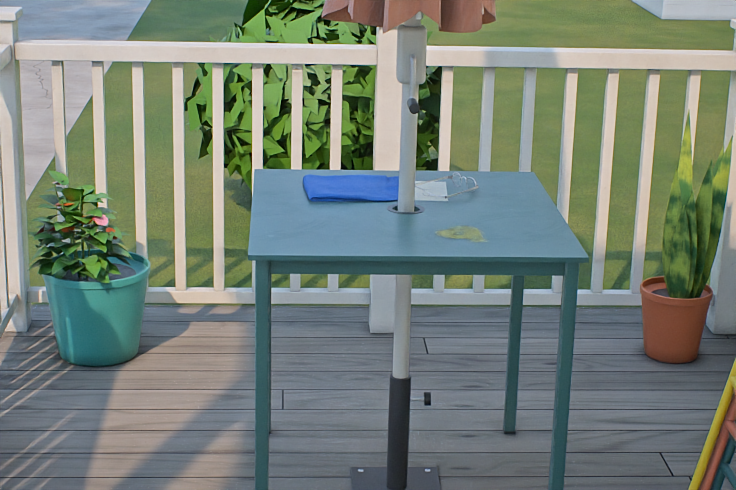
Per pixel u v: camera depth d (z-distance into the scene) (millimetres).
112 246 4294
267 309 3109
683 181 4428
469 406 4126
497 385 4277
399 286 3460
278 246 3117
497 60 4425
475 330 4708
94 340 4290
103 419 3980
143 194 4510
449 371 4371
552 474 3264
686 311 4395
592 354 4532
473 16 3140
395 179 3647
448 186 3624
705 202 4303
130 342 4360
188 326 4678
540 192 3591
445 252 3106
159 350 4474
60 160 4464
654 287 4556
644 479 3712
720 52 4489
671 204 4350
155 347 4497
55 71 4382
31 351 4440
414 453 3825
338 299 4643
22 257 4520
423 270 3112
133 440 3857
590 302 4693
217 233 4561
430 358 4467
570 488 3654
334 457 3790
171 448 3817
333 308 4874
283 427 3960
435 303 4665
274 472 3699
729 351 4585
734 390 2904
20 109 4447
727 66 4470
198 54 4370
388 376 4322
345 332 4662
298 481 3654
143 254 4568
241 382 4251
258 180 3633
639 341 4650
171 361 4391
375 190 3536
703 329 4484
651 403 4178
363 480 3657
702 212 4319
